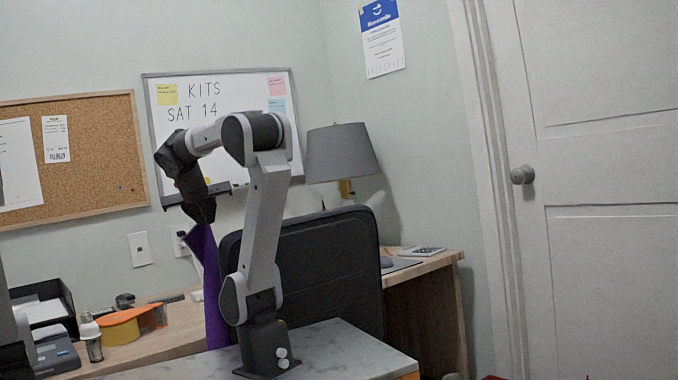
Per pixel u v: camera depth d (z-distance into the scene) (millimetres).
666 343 1190
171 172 919
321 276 1153
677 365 1167
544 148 1423
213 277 1066
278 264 1082
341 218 1197
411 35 1688
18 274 1378
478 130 1515
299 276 1117
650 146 1162
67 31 1481
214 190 1024
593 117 1282
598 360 1370
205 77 1758
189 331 1147
